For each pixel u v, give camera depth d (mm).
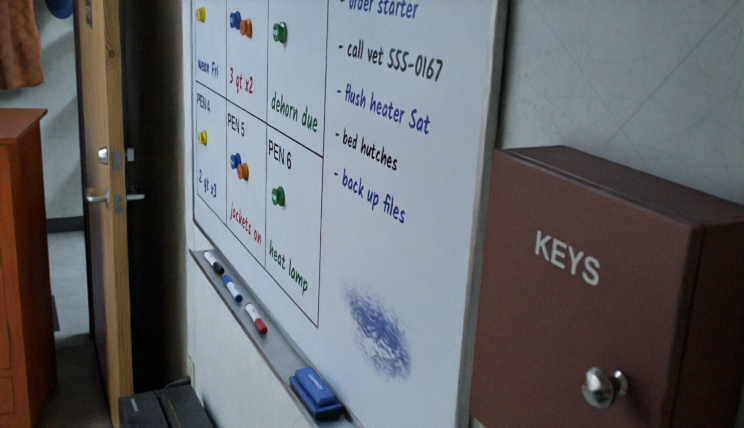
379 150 1211
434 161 1063
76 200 5149
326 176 1413
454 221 1028
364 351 1320
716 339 623
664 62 709
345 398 1412
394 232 1187
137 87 3212
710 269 597
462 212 1009
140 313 3598
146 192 3206
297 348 1613
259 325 1700
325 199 1425
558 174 712
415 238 1128
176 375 2925
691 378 623
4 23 4583
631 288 637
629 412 650
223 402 2300
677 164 704
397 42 1132
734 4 637
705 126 673
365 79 1237
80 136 3477
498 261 806
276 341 1665
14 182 2643
